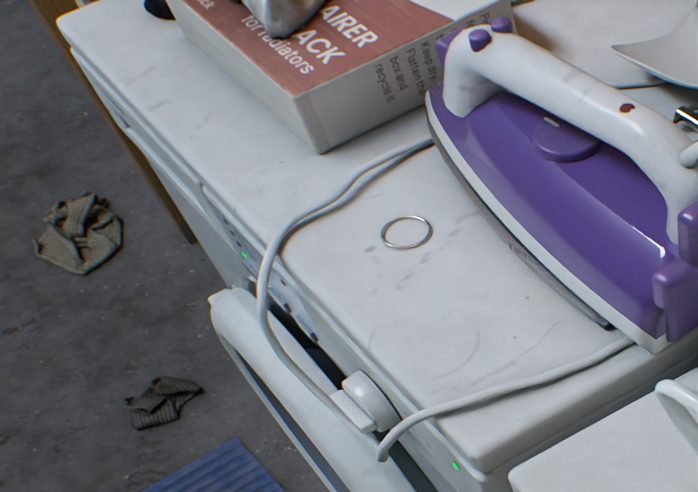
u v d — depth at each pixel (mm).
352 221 849
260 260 910
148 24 999
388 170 875
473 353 772
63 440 1795
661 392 614
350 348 828
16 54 2341
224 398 1815
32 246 2035
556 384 752
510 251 820
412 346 779
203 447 1766
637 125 676
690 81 879
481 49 736
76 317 1934
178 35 987
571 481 711
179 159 945
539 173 757
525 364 764
